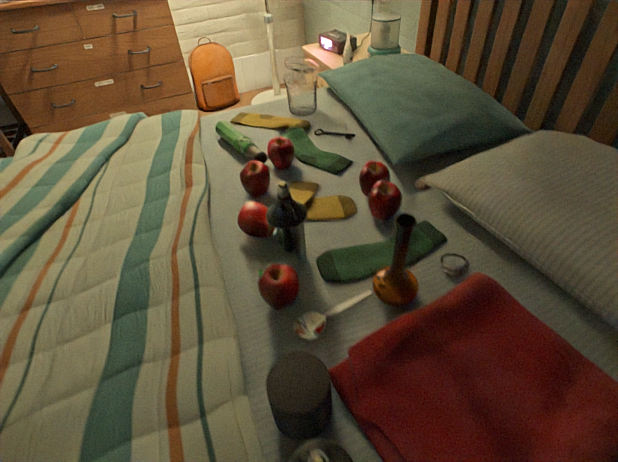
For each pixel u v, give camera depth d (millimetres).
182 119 1205
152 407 554
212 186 999
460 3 1250
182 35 2393
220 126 1142
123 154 1095
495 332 614
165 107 2192
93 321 672
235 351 604
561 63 1002
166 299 697
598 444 463
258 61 2678
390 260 760
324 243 819
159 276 733
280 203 688
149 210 895
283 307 678
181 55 2056
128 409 554
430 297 699
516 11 1075
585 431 480
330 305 700
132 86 2053
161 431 529
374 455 515
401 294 658
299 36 2693
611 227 638
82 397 571
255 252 812
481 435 509
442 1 1320
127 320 669
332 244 815
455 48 1331
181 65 2087
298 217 701
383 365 579
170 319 664
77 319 678
